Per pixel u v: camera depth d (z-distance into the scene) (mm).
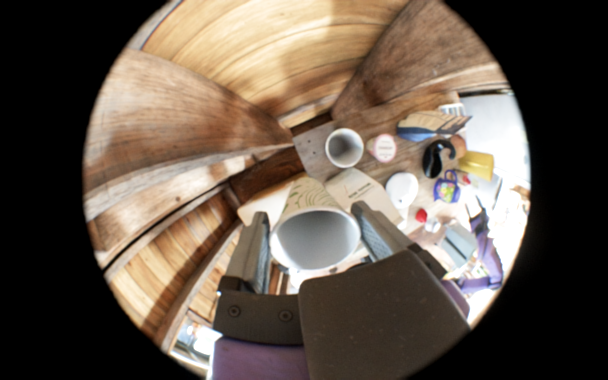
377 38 150
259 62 171
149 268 224
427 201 402
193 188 423
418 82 146
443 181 336
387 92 262
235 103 219
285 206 121
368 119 335
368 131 344
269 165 1195
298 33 124
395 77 199
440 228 1409
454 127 138
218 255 723
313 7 67
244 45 110
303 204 100
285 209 111
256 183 1247
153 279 204
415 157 357
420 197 398
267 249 90
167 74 52
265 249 85
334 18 94
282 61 196
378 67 228
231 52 111
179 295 298
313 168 380
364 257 764
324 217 175
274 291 1082
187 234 651
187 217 716
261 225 88
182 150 82
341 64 275
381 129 340
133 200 137
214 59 105
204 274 521
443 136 323
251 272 50
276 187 1021
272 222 915
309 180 176
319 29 122
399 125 313
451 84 190
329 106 822
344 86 487
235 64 144
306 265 116
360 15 81
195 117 104
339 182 316
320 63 249
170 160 67
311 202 101
